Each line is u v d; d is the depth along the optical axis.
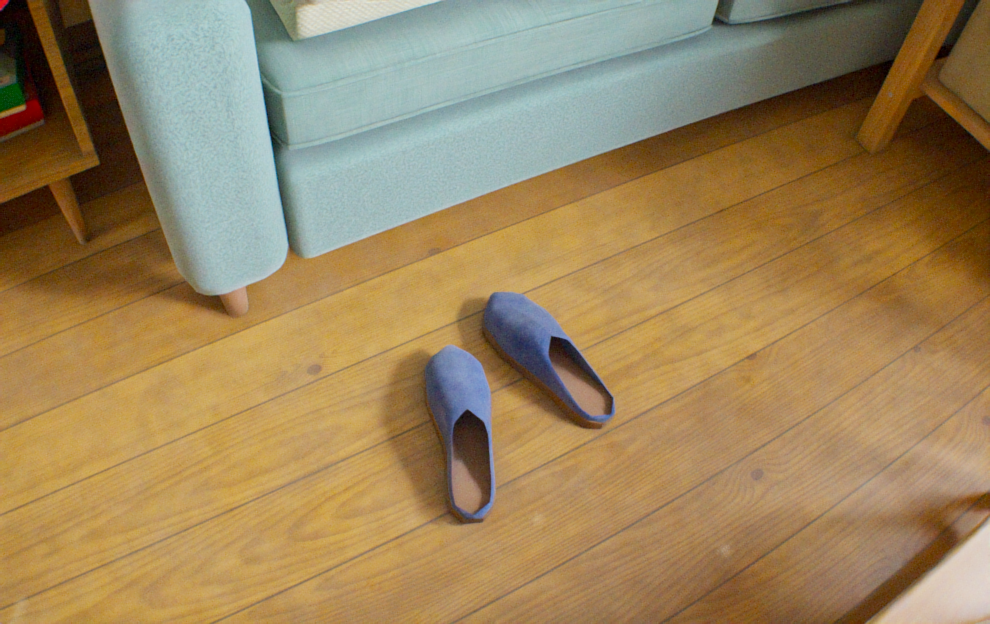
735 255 1.400
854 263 1.416
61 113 1.183
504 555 1.050
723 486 1.132
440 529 1.065
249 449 1.110
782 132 1.623
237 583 0.994
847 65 1.549
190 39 0.766
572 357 1.212
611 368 1.239
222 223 0.986
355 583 1.010
